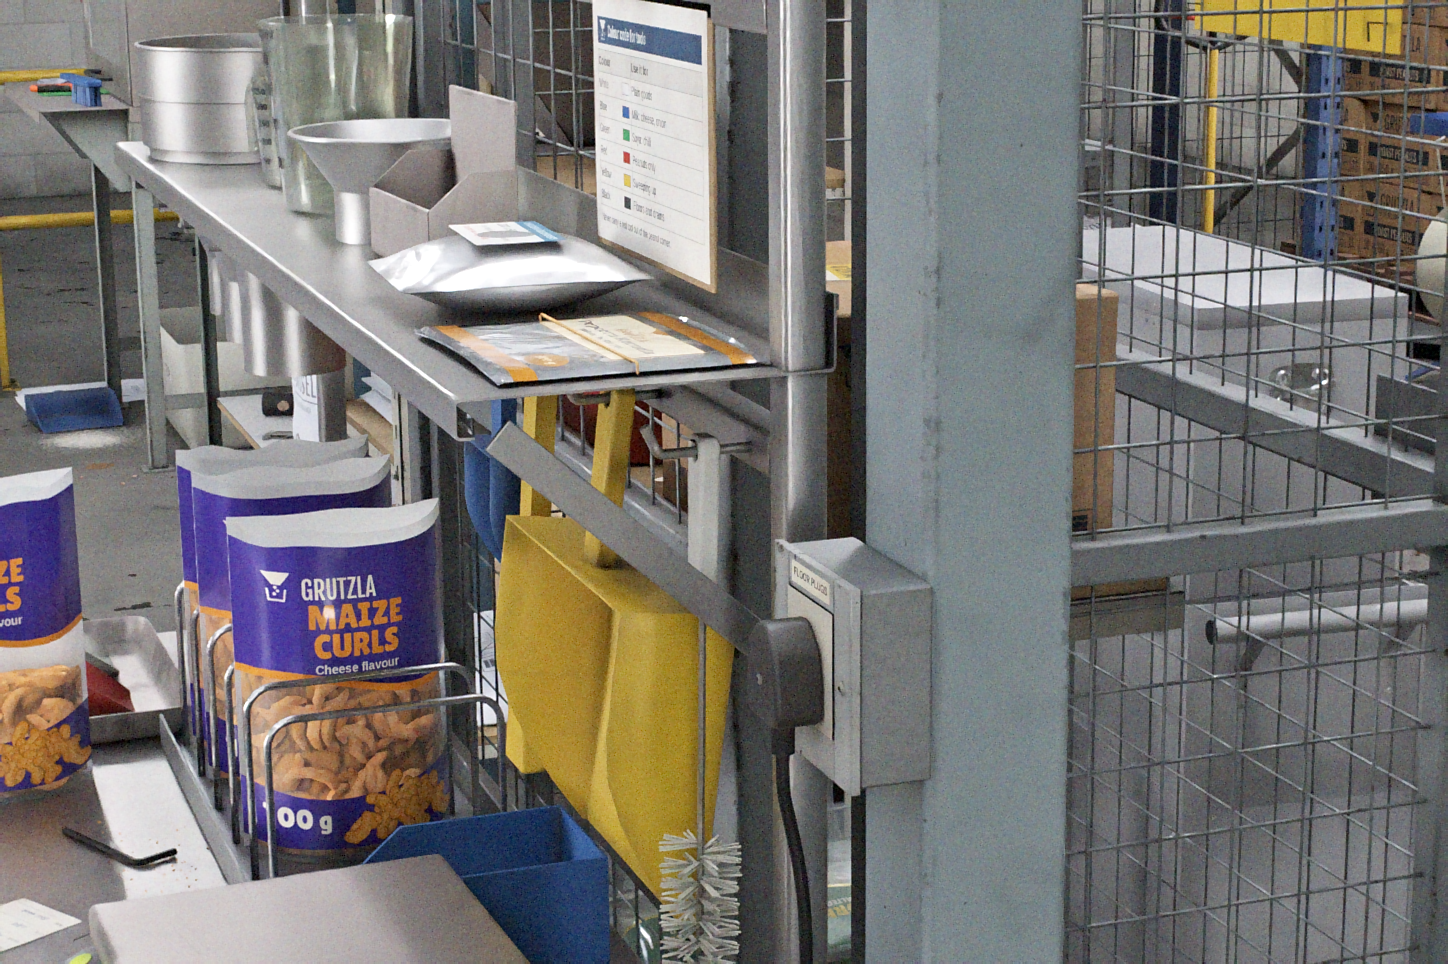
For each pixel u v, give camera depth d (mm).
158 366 7018
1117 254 3359
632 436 2293
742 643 1445
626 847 1698
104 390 7789
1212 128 7657
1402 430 2240
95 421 7673
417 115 2571
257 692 1972
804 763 1461
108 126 6889
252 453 2259
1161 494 3103
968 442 1304
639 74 1588
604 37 1646
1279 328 3008
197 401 7073
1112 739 3291
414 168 1812
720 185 1750
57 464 7164
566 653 1750
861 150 1781
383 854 1890
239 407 6776
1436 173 1942
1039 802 1361
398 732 2031
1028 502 1322
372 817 2030
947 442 1300
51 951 1886
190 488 2228
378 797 2027
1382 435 2306
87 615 5761
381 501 2181
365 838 2034
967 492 1309
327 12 2534
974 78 1263
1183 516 3051
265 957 1585
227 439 7298
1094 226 8311
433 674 2052
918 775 1323
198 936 1617
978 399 1300
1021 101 1274
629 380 1390
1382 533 1975
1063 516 1330
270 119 2155
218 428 6920
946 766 1339
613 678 1508
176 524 6520
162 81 2338
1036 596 1335
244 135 2327
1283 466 3048
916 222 1285
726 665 1538
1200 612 3049
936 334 1285
